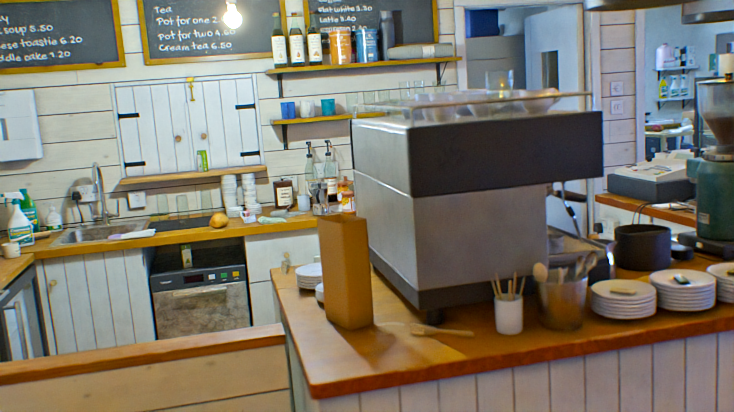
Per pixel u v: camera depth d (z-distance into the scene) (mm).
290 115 3875
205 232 3413
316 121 4088
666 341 1680
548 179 1769
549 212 5086
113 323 3408
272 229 3485
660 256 2130
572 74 4529
